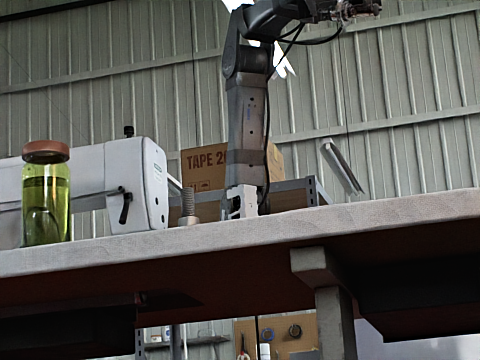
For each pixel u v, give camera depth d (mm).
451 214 1261
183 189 1415
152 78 9837
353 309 1655
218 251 1343
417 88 9075
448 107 8947
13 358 1683
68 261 1389
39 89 10175
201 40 9820
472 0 9161
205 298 1661
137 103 9822
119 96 9899
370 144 9051
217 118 9540
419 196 1279
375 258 1448
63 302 1604
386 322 1564
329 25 9472
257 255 1381
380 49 9263
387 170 8940
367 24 9274
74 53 10179
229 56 1798
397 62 9197
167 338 8879
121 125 9803
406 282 1468
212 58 9732
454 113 8813
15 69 10322
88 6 10273
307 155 9187
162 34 9958
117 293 1574
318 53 9439
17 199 1712
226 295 1647
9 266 1412
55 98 10094
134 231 1666
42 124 10052
